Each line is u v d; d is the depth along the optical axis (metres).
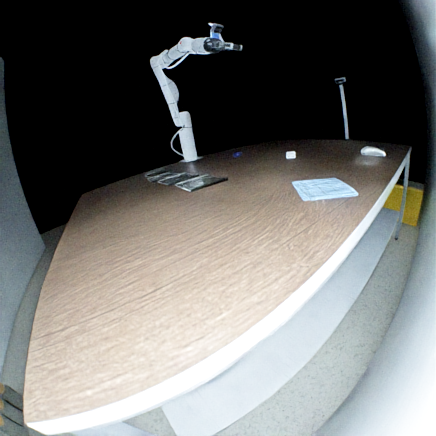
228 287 0.187
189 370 0.113
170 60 0.930
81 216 0.560
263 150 1.164
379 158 0.584
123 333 0.147
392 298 0.731
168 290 0.197
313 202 0.332
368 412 0.126
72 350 0.125
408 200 1.133
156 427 0.446
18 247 1.504
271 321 0.152
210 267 0.223
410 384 0.079
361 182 0.381
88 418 0.074
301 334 0.561
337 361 0.577
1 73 1.156
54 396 0.077
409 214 1.187
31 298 1.228
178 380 0.110
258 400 0.387
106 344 0.135
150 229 0.355
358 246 0.893
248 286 0.183
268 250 0.231
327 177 0.454
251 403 0.383
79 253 0.312
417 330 0.166
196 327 0.148
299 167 0.599
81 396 0.085
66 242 0.375
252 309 0.156
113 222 0.435
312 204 0.325
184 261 0.243
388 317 0.649
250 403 0.383
